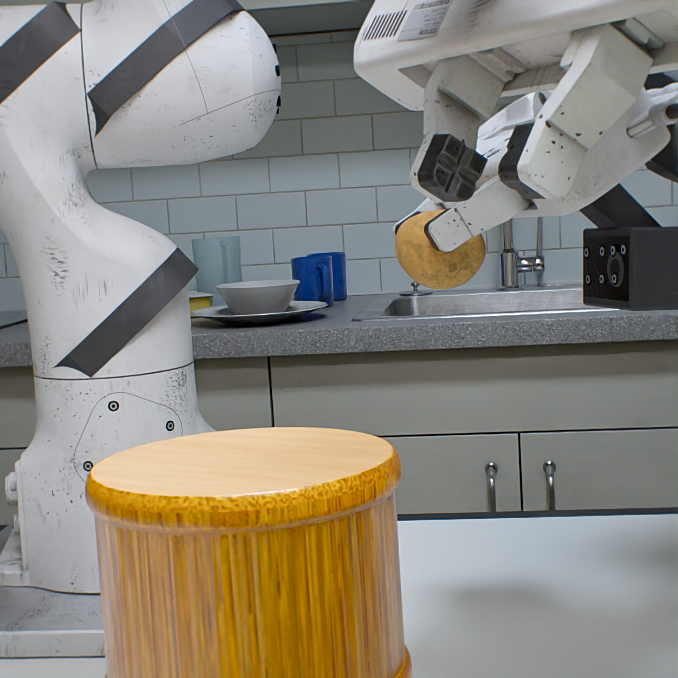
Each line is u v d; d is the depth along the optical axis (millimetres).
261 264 2486
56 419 777
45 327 771
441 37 394
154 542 299
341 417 1907
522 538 890
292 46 2420
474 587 786
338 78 2416
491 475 1855
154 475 319
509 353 1858
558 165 342
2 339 1989
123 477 318
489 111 402
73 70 740
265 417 1924
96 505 311
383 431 1901
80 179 777
